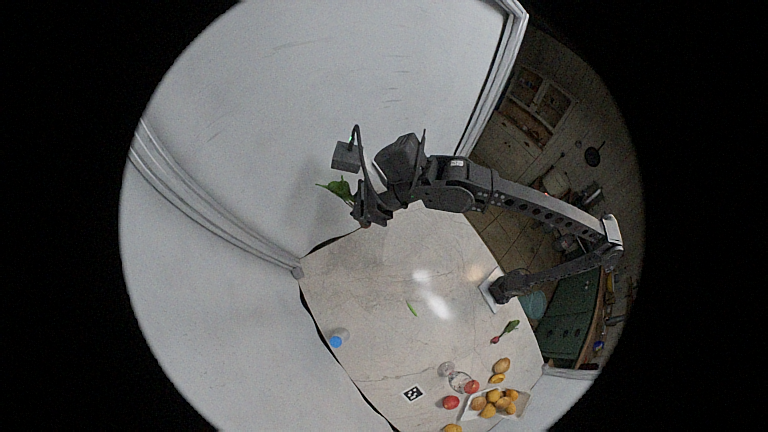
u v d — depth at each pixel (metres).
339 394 0.262
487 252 0.645
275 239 0.409
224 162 0.169
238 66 0.071
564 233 1.413
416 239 0.661
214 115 0.101
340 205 0.466
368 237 0.655
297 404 0.135
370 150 0.360
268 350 0.196
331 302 0.529
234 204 0.235
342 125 0.258
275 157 0.237
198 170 0.130
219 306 0.150
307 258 0.598
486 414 0.217
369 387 0.378
